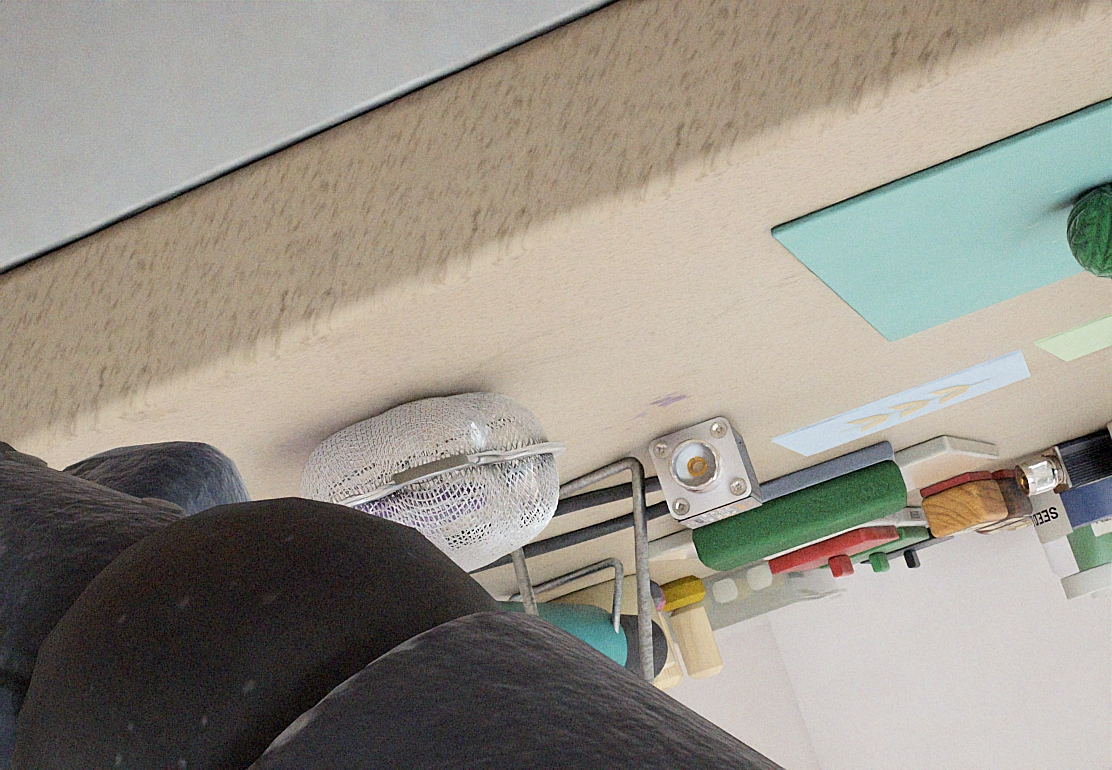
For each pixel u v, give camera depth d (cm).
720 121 36.5
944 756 183.1
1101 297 68.4
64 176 40.5
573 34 37.5
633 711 8.4
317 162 38.9
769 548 91.0
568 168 37.4
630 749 8.1
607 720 8.3
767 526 90.3
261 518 9.2
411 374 44.8
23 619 9.3
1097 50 37.0
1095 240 47.9
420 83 38.4
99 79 40.4
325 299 38.7
